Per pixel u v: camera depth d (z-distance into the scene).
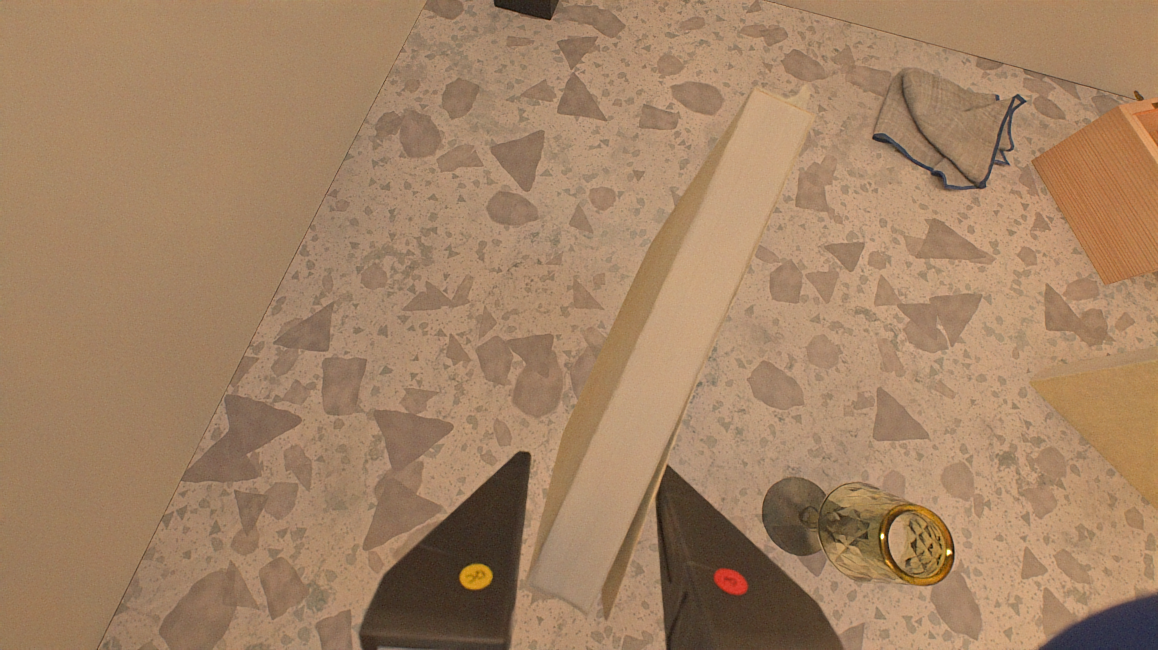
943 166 0.491
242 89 0.341
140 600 0.362
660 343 0.127
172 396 0.356
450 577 0.094
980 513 0.403
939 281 0.465
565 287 0.449
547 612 0.370
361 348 0.425
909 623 0.377
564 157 0.490
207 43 0.305
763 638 0.088
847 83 0.532
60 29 0.229
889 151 0.507
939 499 0.405
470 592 0.091
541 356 0.429
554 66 0.523
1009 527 0.400
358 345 0.426
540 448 0.406
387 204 0.467
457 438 0.406
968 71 0.544
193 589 0.365
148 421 0.342
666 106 0.513
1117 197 0.444
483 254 0.455
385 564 0.376
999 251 0.477
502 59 0.523
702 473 0.405
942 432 0.422
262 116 0.365
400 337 0.429
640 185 0.483
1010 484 0.411
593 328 0.438
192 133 0.313
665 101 0.515
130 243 0.293
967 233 0.482
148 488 0.358
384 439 0.403
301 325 0.429
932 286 0.463
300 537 0.379
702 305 0.128
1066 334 0.454
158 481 0.365
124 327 0.305
